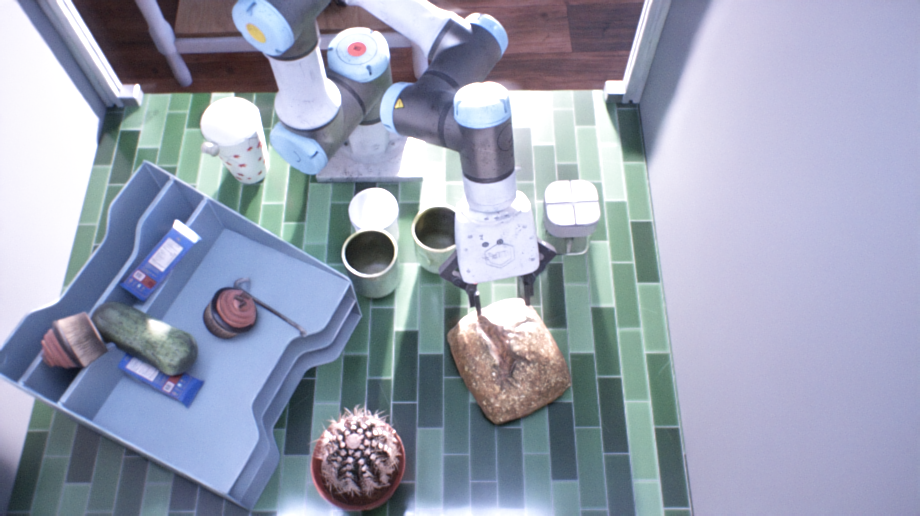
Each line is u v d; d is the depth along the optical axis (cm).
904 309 54.9
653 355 115.9
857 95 61.2
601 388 113.7
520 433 110.8
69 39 121.9
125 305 98.1
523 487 107.4
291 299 106.3
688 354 107.8
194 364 102.2
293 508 106.3
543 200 128.0
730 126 90.3
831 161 65.6
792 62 73.3
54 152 119.3
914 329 53.7
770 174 78.7
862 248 60.6
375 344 116.9
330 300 106.2
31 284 112.7
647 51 125.7
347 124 112.8
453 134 86.7
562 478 107.9
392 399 113.1
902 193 55.1
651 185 128.3
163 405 99.8
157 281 99.8
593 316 118.8
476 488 107.4
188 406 98.5
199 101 137.5
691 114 105.6
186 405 98.0
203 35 214.2
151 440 97.7
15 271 108.7
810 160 69.6
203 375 101.6
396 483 99.3
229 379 101.3
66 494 107.3
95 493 107.4
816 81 68.3
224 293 100.3
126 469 108.8
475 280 98.2
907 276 54.5
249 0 87.8
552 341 110.9
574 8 243.1
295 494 107.2
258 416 105.3
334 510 106.2
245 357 102.7
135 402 99.9
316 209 127.5
